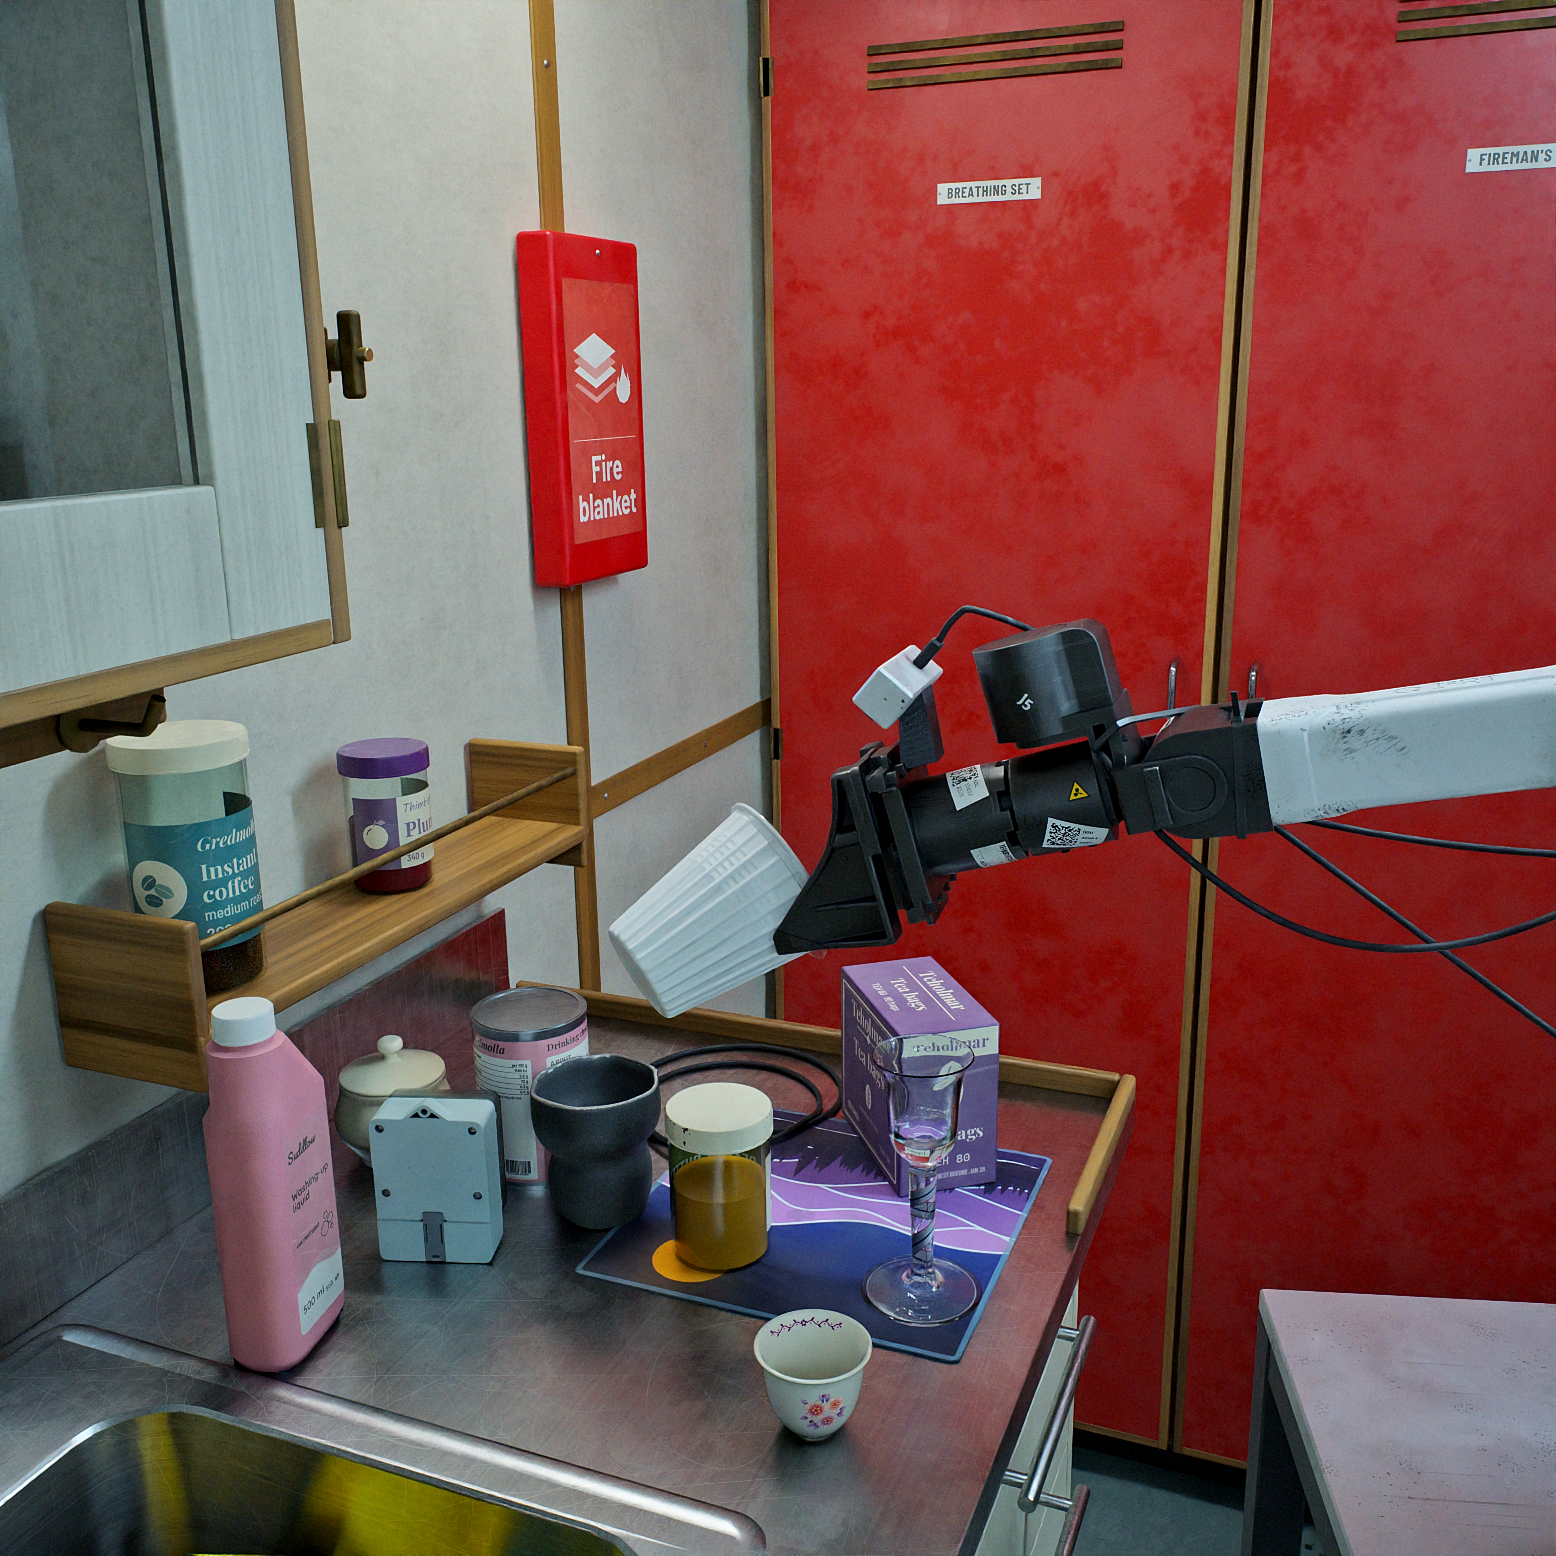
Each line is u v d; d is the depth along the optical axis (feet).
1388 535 5.389
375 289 3.922
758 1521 2.561
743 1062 4.245
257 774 3.664
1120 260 5.506
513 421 4.571
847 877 2.803
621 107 5.013
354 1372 2.962
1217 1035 6.077
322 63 3.668
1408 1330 3.147
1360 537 5.426
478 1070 3.603
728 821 3.013
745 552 6.262
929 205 5.717
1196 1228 6.314
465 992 4.514
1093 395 5.657
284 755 3.748
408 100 3.983
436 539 4.258
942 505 5.978
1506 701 2.377
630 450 4.972
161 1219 3.436
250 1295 2.893
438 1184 3.282
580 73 4.759
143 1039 3.062
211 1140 2.824
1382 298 5.215
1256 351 5.407
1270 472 5.487
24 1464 2.715
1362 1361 3.051
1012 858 2.748
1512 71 4.916
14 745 1.967
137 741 3.094
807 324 6.008
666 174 5.344
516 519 4.632
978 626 6.041
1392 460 5.326
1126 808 2.577
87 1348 3.037
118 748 3.047
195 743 3.070
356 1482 2.728
